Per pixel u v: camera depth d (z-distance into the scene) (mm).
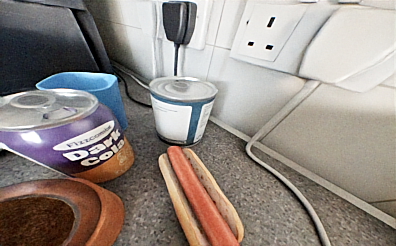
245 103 203
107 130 97
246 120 219
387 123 115
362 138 131
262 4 121
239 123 233
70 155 87
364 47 82
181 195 123
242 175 175
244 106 207
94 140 91
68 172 104
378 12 74
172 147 155
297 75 132
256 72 167
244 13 135
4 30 187
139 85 366
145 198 139
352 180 157
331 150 156
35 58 223
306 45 116
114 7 310
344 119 133
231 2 146
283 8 113
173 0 169
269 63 143
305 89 120
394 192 136
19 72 222
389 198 142
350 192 166
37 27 203
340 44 88
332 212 151
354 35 82
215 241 92
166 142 194
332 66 96
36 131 70
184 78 173
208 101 137
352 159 146
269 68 146
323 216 146
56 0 197
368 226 144
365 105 118
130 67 429
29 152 75
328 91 130
